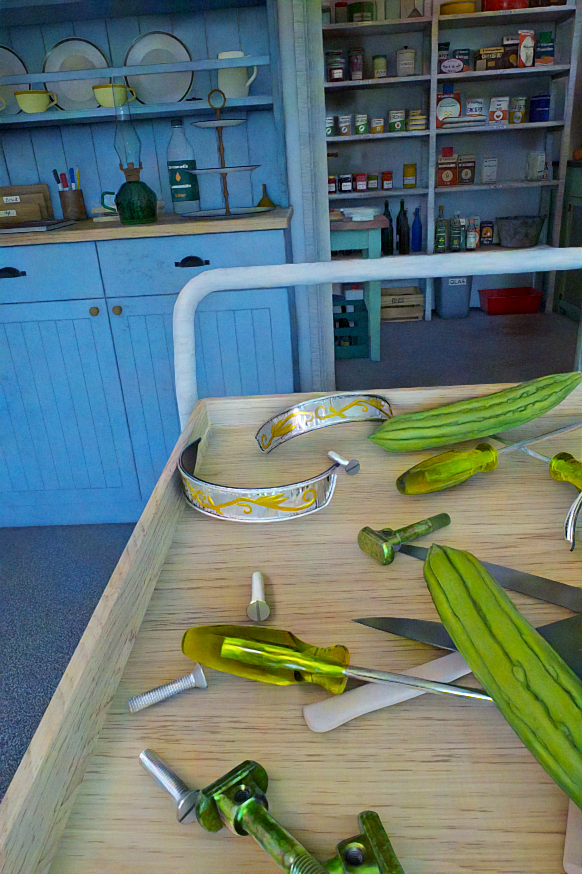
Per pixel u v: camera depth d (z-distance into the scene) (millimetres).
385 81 3572
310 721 295
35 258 1656
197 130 1900
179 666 342
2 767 1185
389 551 405
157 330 1723
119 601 357
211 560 432
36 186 1950
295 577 408
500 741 286
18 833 236
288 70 1840
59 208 2003
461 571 305
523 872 234
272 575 411
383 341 3719
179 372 639
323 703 304
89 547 1865
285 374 1761
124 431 1847
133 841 254
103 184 1970
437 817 255
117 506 1959
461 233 4007
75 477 1914
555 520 450
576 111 3881
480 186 3774
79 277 1672
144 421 1832
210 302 1687
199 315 1702
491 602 286
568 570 397
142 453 1874
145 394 1799
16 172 1965
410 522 460
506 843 244
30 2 1610
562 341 3488
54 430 1853
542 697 248
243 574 415
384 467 543
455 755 281
